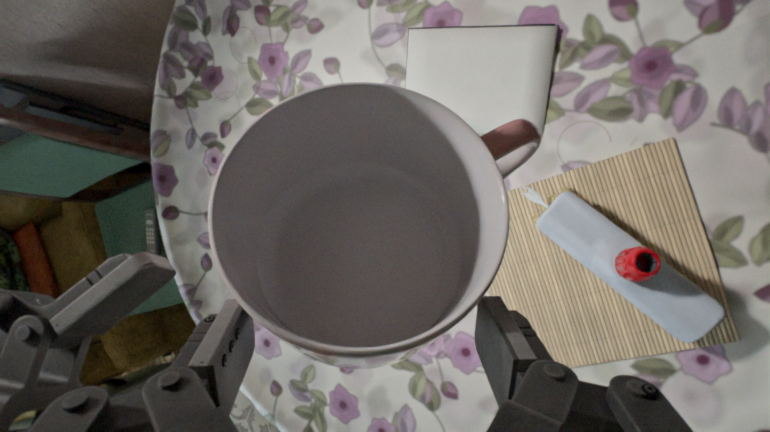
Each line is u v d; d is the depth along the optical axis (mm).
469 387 671
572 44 568
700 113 523
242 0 757
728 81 509
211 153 819
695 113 525
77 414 93
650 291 503
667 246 547
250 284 150
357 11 677
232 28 771
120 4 991
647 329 566
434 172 182
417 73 643
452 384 682
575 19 563
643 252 460
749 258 519
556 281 603
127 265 150
